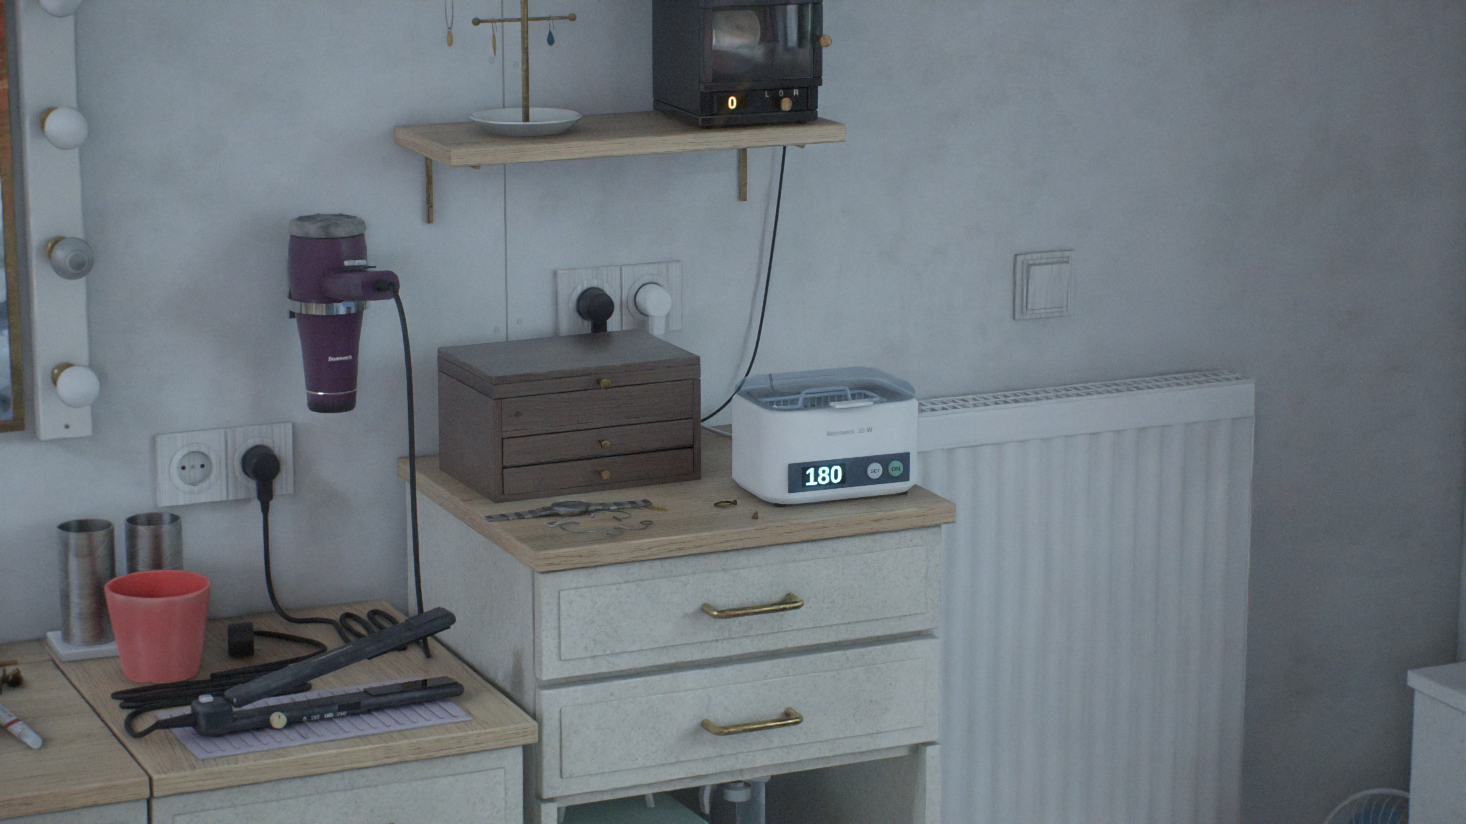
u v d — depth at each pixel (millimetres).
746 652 3419
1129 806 4076
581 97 3683
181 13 3477
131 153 3485
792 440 3430
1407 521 4279
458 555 3524
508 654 3406
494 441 3454
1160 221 4030
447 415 3573
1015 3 3886
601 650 3346
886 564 3464
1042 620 3968
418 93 3603
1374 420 4224
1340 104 4104
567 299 3716
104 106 3463
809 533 3406
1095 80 3952
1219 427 4012
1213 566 4052
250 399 3595
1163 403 3969
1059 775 4024
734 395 3519
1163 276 4048
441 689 3311
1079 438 3931
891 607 3477
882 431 3467
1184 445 3996
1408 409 4243
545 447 3480
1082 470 3942
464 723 3262
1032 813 4014
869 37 3816
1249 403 4020
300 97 3549
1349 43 4091
